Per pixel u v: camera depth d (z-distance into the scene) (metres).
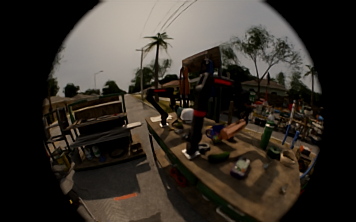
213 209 0.494
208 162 0.441
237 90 0.459
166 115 0.917
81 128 1.043
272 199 0.121
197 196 0.664
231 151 0.508
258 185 0.224
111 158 1.241
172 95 0.913
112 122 1.513
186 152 0.504
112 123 1.516
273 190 0.157
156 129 0.873
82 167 0.746
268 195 0.151
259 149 0.465
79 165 0.741
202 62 0.903
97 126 1.303
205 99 0.416
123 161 1.321
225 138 0.467
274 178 0.211
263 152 0.424
